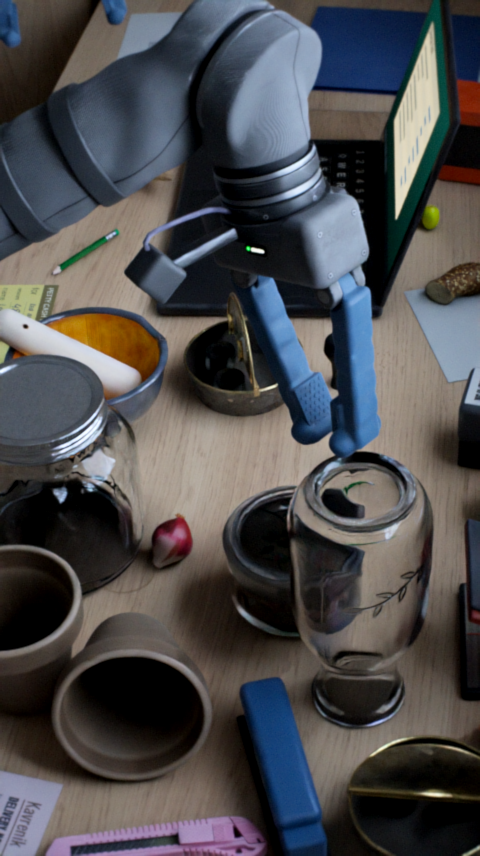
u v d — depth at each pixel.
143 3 2.103
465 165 1.688
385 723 1.146
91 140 0.870
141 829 1.070
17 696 1.137
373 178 1.691
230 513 1.326
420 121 1.526
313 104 1.856
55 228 0.914
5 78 2.318
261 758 1.073
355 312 0.922
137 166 0.880
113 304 1.562
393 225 1.534
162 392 1.452
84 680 1.143
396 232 1.509
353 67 1.914
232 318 1.423
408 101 1.622
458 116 1.369
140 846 1.061
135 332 1.428
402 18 2.018
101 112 0.869
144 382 1.347
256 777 1.106
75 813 1.096
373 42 1.966
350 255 0.911
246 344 1.377
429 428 1.396
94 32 2.040
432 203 1.677
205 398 1.422
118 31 2.038
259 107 0.863
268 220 0.903
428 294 1.539
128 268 0.896
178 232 1.626
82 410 1.198
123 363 1.445
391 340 1.496
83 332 1.444
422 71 1.583
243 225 0.906
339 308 0.921
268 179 0.888
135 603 1.252
